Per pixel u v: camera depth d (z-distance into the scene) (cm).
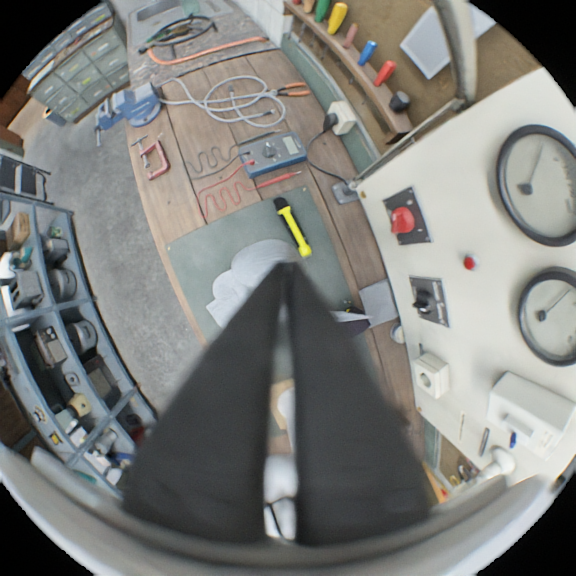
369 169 41.0
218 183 52.0
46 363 69.5
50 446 52.6
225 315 56.0
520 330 14.2
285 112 50.9
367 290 59.4
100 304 133.3
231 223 53.7
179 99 46.6
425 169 22.0
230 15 41.5
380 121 36.4
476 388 25.0
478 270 20.3
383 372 65.1
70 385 89.1
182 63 45.1
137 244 132.7
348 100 42.5
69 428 138.8
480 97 13.4
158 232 51.9
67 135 104.8
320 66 41.1
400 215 28.9
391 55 20.8
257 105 50.1
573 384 6.5
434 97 20.7
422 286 33.3
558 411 7.1
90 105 96.1
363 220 57.9
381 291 59.6
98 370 117.7
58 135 101.6
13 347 45.6
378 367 64.1
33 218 73.0
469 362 26.1
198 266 54.0
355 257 58.8
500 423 15.0
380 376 64.7
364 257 59.2
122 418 133.8
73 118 93.9
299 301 7.3
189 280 54.2
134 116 41.8
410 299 39.3
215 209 53.1
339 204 56.6
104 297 133.3
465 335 26.0
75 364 88.7
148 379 144.8
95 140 113.4
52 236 101.0
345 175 55.8
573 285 6.7
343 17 18.7
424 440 73.8
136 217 130.1
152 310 139.6
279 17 33.3
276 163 49.9
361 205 57.3
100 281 131.5
